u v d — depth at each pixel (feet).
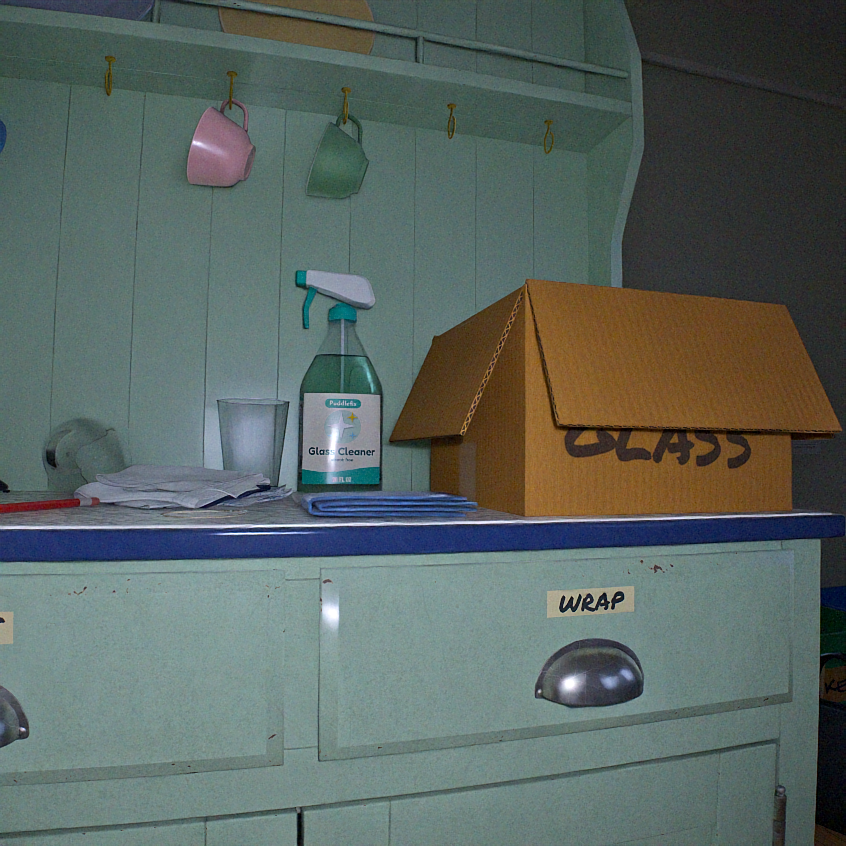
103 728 1.332
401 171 2.931
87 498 1.813
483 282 3.012
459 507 1.688
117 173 2.608
